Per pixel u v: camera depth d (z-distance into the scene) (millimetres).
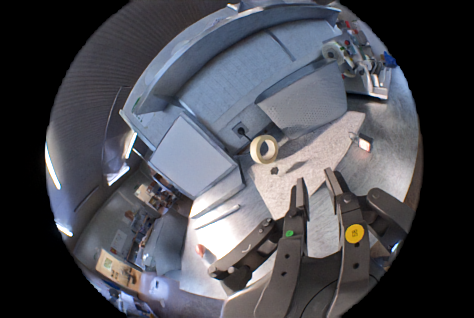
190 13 516
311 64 285
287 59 451
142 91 463
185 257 332
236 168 538
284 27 304
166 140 462
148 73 281
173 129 443
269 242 64
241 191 436
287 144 418
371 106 137
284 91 256
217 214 432
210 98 562
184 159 517
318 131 322
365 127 156
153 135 619
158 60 383
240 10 179
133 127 555
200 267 252
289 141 421
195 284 191
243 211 350
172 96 507
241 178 452
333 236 114
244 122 646
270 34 350
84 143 653
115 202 2948
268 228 59
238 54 441
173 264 592
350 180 151
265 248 61
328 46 194
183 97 539
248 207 348
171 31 743
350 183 148
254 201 349
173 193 3690
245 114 623
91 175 1153
